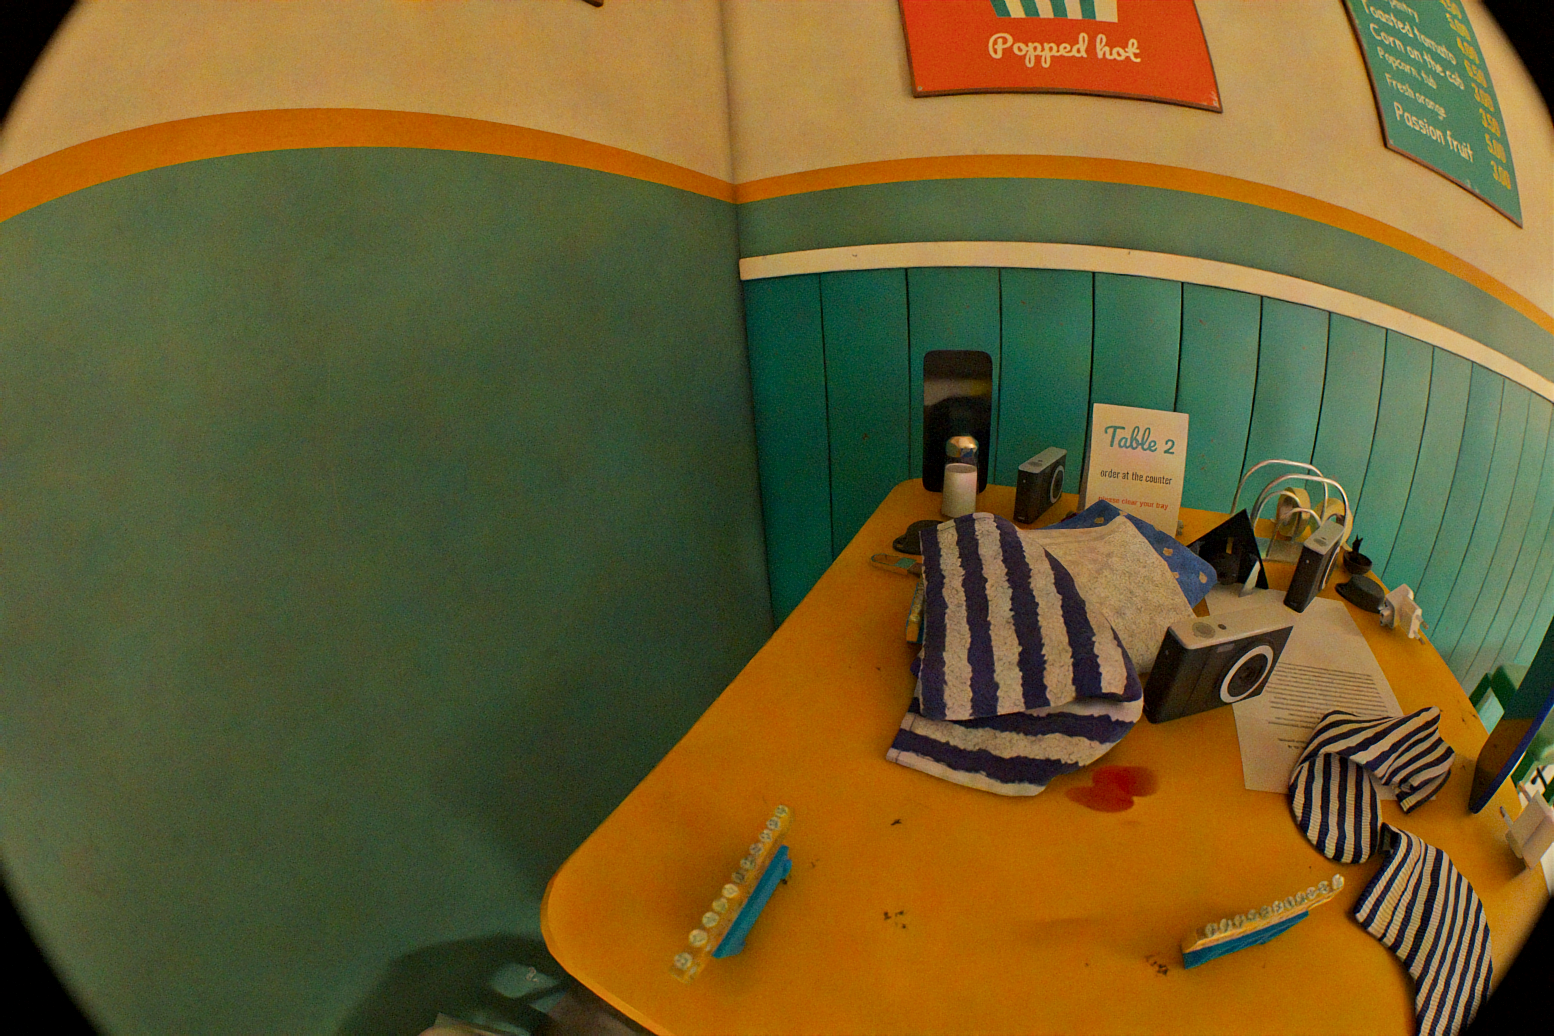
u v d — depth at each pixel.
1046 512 0.481
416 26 0.228
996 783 0.195
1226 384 0.551
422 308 0.348
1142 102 0.446
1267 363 0.502
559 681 0.550
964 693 0.229
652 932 0.143
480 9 0.275
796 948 0.137
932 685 0.239
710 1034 0.103
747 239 0.816
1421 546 0.387
